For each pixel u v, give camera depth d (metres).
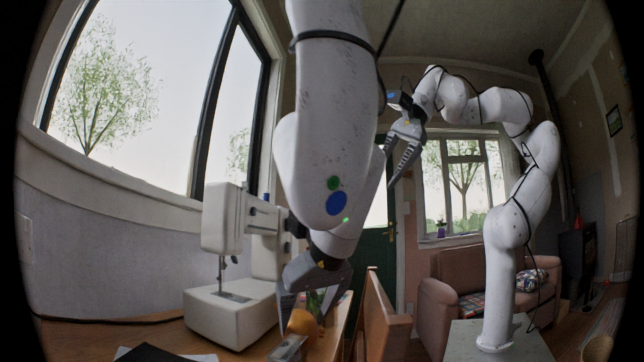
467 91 0.424
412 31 2.039
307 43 0.132
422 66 2.409
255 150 1.198
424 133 0.470
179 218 0.508
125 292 0.281
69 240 0.131
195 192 0.680
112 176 0.255
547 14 0.880
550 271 0.919
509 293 0.311
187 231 0.539
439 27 1.886
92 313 0.158
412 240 2.055
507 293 0.314
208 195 0.407
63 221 0.118
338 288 0.357
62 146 0.106
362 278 2.094
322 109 0.136
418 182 2.141
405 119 0.534
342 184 0.163
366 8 1.852
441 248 1.963
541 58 1.490
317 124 0.139
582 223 0.804
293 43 0.139
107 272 0.236
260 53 1.239
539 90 1.890
